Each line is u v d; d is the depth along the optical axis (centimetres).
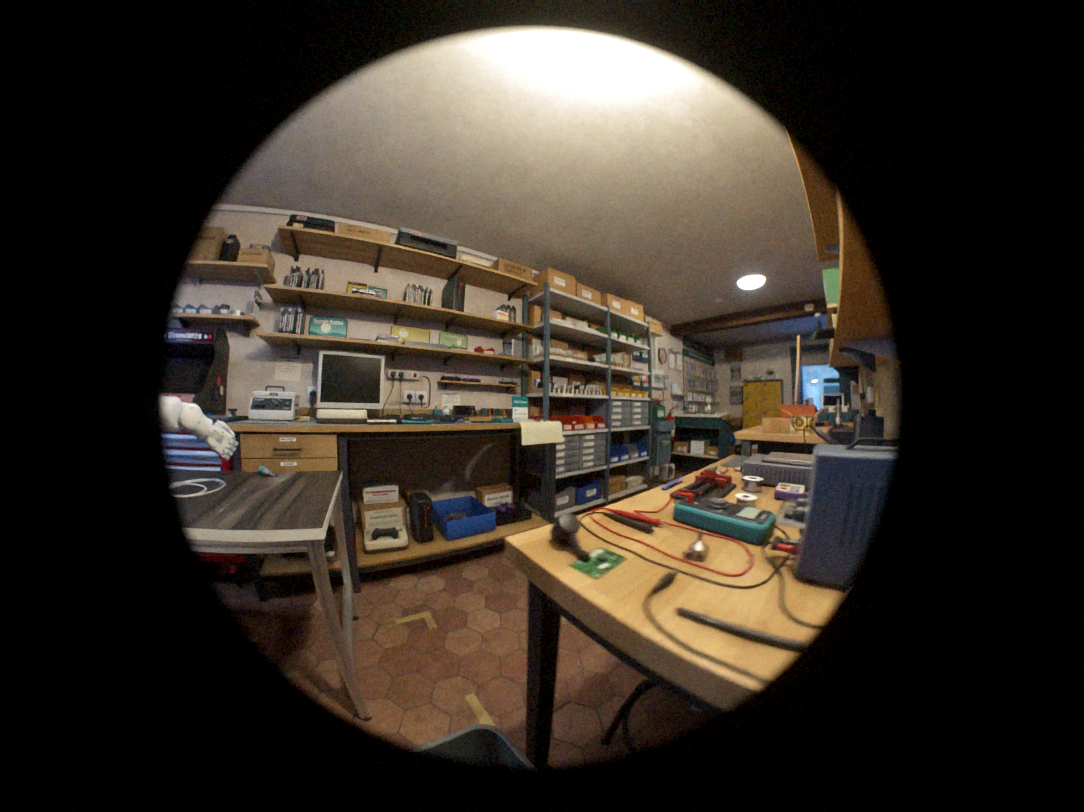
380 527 153.5
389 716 52.0
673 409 414.2
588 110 91.3
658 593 24.9
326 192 130.1
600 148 113.9
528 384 245.4
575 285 244.9
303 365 150.1
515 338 244.9
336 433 114.6
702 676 14.2
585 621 25.1
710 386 489.4
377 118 87.6
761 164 98.5
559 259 236.9
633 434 347.2
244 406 127.4
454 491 209.3
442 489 203.8
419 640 90.2
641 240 197.2
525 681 74.2
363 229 144.8
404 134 100.7
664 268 238.1
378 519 153.2
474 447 220.4
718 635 17.2
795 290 232.0
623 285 284.3
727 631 17.2
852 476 18.1
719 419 341.7
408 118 91.5
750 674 11.9
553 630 36.4
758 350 456.3
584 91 81.2
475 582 137.6
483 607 116.8
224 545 38.2
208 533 35.4
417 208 161.8
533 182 142.8
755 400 434.6
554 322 221.9
